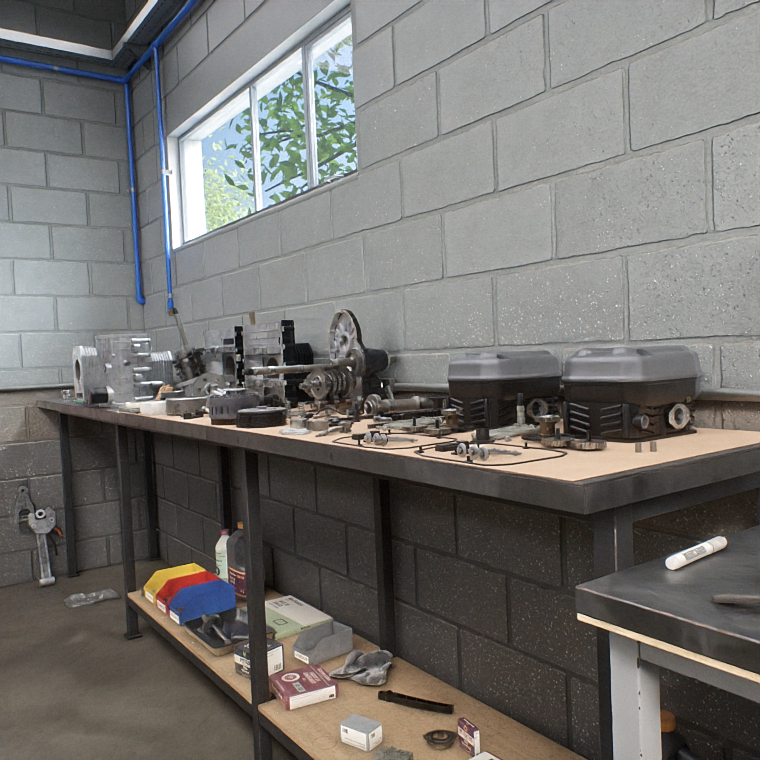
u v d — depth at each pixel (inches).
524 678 74.40
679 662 30.39
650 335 59.94
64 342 160.50
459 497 81.01
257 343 105.21
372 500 95.46
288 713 77.84
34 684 105.72
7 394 154.09
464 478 43.47
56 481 159.83
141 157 165.08
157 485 169.52
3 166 153.20
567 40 65.14
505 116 71.90
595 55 62.80
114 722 93.46
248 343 105.17
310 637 94.08
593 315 64.55
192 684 103.37
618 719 33.09
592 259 64.45
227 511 131.36
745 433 51.98
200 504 147.44
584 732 68.33
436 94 80.26
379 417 70.45
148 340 117.61
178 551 160.17
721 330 54.94
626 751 32.84
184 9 132.85
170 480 161.73
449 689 81.73
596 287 64.10
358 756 68.98
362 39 91.10
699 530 57.42
